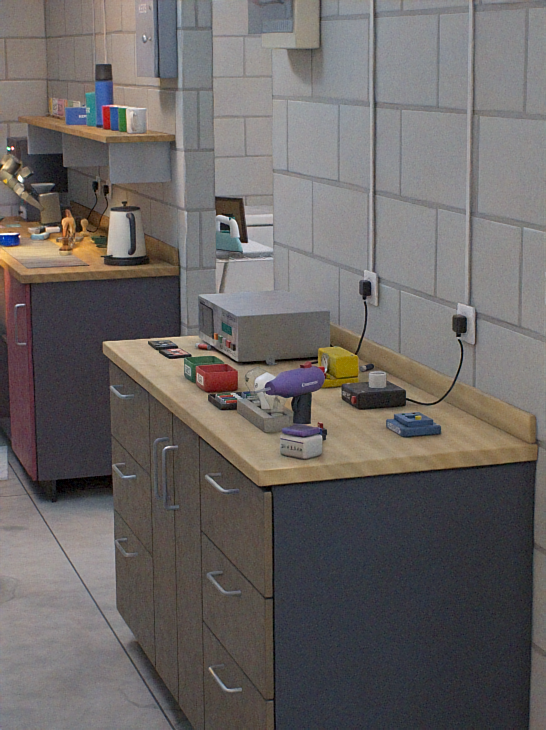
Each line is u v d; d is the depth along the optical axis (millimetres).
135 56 6643
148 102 6474
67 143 7033
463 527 3321
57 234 7290
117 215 6176
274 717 3279
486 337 3543
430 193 3787
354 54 4208
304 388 3199
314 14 4425
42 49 8659
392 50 3953
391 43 3956
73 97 8024
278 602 3224
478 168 3527
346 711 3317
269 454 3266
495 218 3461
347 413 3629
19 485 6433
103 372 6148
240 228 7034
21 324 6152
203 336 4515
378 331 4179
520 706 3444
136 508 4346
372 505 3248
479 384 3596
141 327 6161
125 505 4485
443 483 3288
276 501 3181
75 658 4586
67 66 8117
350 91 4255
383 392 3671
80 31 7733
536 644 3410
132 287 6121
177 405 3751
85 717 4178
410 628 3327
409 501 3271
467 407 3616
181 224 6094
